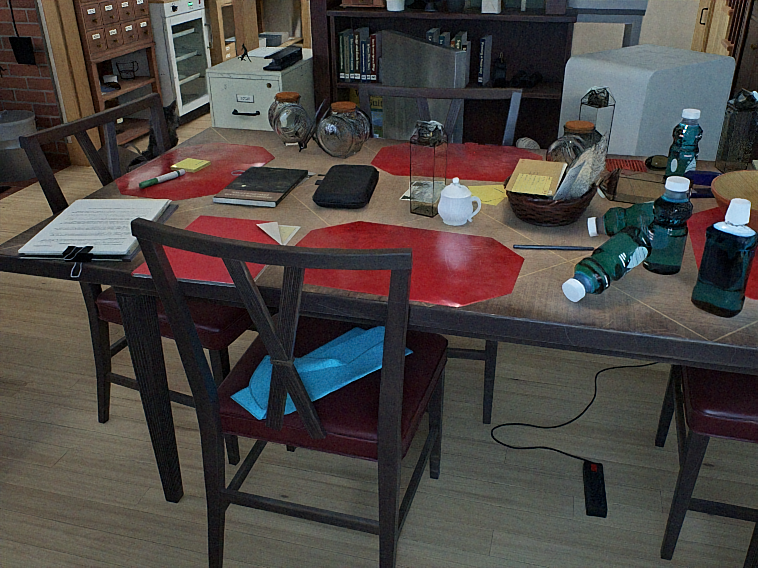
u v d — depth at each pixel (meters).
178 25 5.260
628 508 1.837
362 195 1.655
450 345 2.532
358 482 1.928
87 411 2.212
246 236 1.514
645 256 1.293
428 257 1.427
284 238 1.518
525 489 1.900
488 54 3.499
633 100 2.497
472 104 3.697
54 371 2.406
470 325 1.249
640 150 2.556
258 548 1.731
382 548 1.479
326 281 1.338
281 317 1.251
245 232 1.533
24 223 3.558
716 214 1.616
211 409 1.460
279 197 1.694
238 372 1.593
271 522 1.804
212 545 1.603
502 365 2.418
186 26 5.248
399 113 3.018
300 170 1.870
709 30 5.498
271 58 3.262
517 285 1.324
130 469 1.980
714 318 1.212
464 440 2.078
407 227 1.563
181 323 1.348
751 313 1.226
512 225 1.575
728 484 1.911
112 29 4.352
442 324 1.263
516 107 2.141
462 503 1.857
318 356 1.623
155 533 1.775
